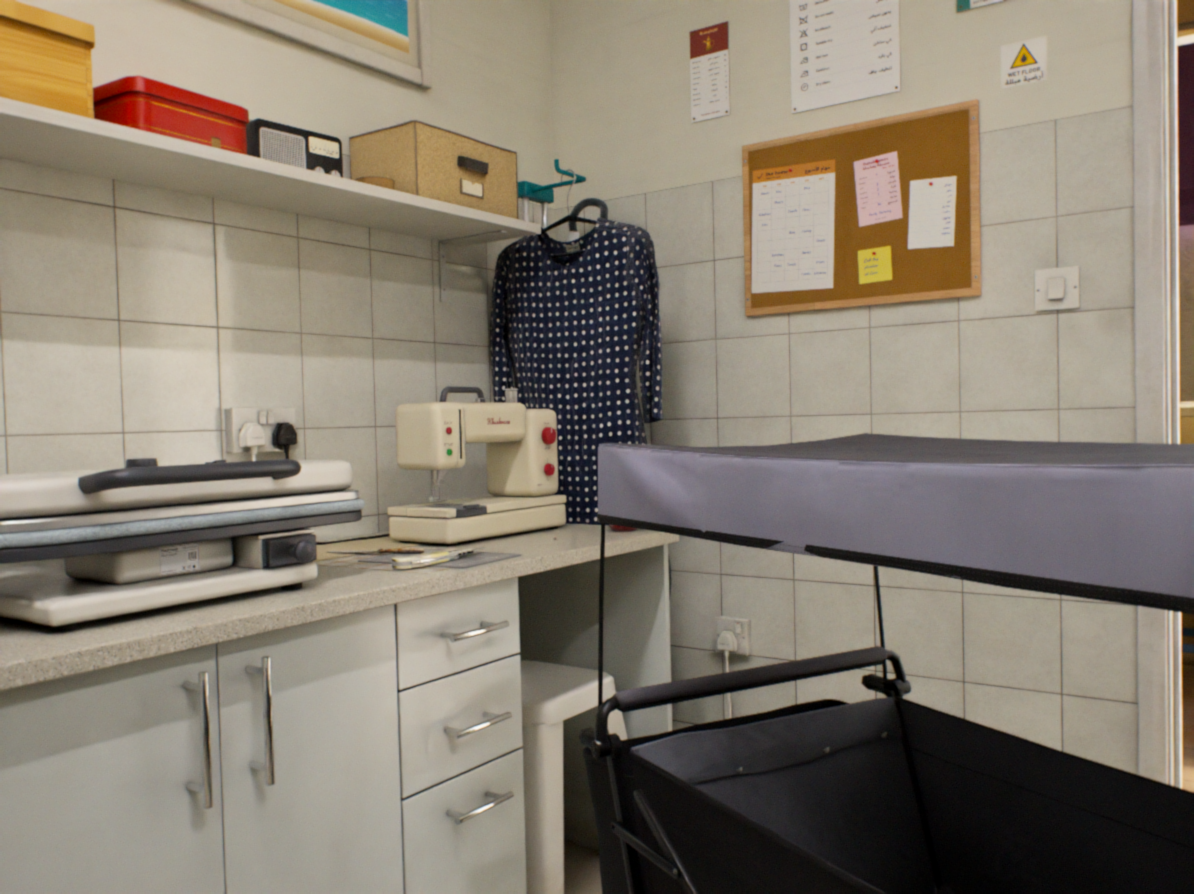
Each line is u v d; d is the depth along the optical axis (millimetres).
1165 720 2003
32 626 1261
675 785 1202
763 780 1368
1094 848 1233
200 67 1922
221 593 1378
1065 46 2068
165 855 1237
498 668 1751
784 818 1368
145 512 1298
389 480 2317
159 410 1851
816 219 2375
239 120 1757
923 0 2228
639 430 2345
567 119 2798
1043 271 2101
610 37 2706
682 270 2607
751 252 2475
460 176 2184
